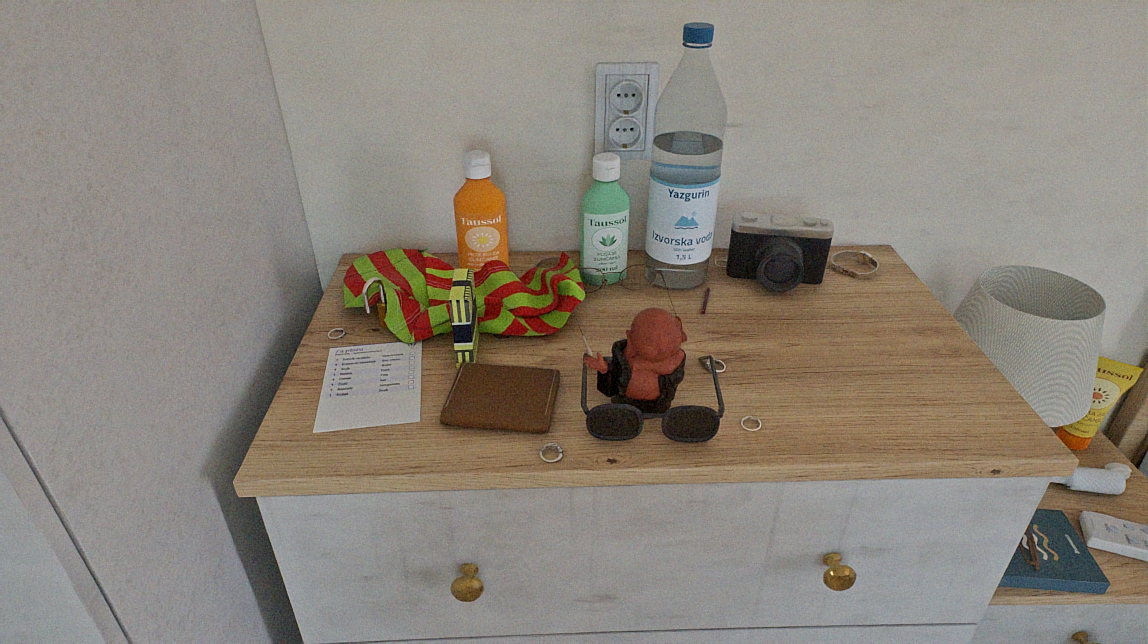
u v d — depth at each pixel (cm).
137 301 60.6
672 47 91.6
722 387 79.9
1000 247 109.7
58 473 51.0
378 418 75.2
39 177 49.8
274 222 90.5
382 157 98.0
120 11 59.7
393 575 77.6
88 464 54.1
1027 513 76.0
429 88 93.2
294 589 78.1
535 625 83.5
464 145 97.5
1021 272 104.7
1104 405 117.7
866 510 74.9
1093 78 96.3
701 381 80.8
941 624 86.5
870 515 75.4
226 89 78.2
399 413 75.9
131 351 59.7
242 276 80.8
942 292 113.7
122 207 58.9
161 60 65.5
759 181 102.1
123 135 59.4
